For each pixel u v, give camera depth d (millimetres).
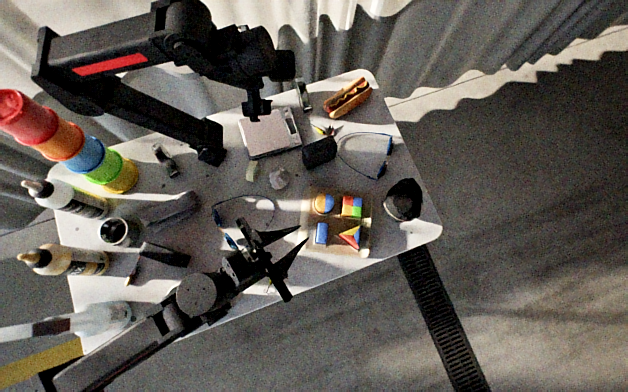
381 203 861
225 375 1420
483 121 1759
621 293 1573
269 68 482
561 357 1493
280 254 819
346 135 896
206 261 808
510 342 1499
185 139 713
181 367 1420
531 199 1666
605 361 1497
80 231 812
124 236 759
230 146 881
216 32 469
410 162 891
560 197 1675
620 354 1507
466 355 1480
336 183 868
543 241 1617
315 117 911
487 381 1457
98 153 701
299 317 1488
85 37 454
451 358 1474
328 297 1513
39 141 574
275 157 878
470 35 1352
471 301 1535
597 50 1896
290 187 861
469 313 1522
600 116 1795
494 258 1587
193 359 1429
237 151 878
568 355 1496
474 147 1721
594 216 1658
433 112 1759
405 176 881
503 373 1467
